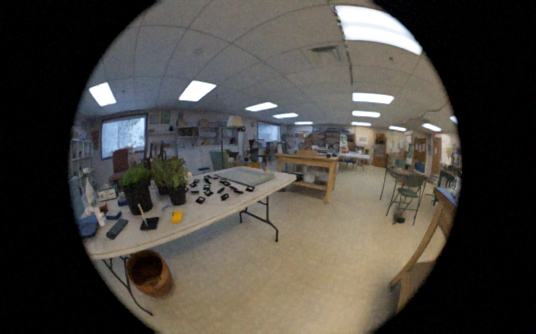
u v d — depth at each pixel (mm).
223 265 849
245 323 314
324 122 6591
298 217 1658
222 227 1424
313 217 1622
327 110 4004
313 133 7554
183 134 3524
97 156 1037
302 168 3200
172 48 706
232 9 402
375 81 1249
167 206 493
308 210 1827
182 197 533
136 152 2339
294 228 1419
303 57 1262
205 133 4296
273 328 276
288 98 3193
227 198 653
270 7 411
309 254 974
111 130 1452
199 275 679
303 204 2034
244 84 2282
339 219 1479
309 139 7866
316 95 2735
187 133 3470
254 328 275
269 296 565
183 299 384
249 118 6002
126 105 1432
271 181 955
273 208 1945
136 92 1227
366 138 5629
